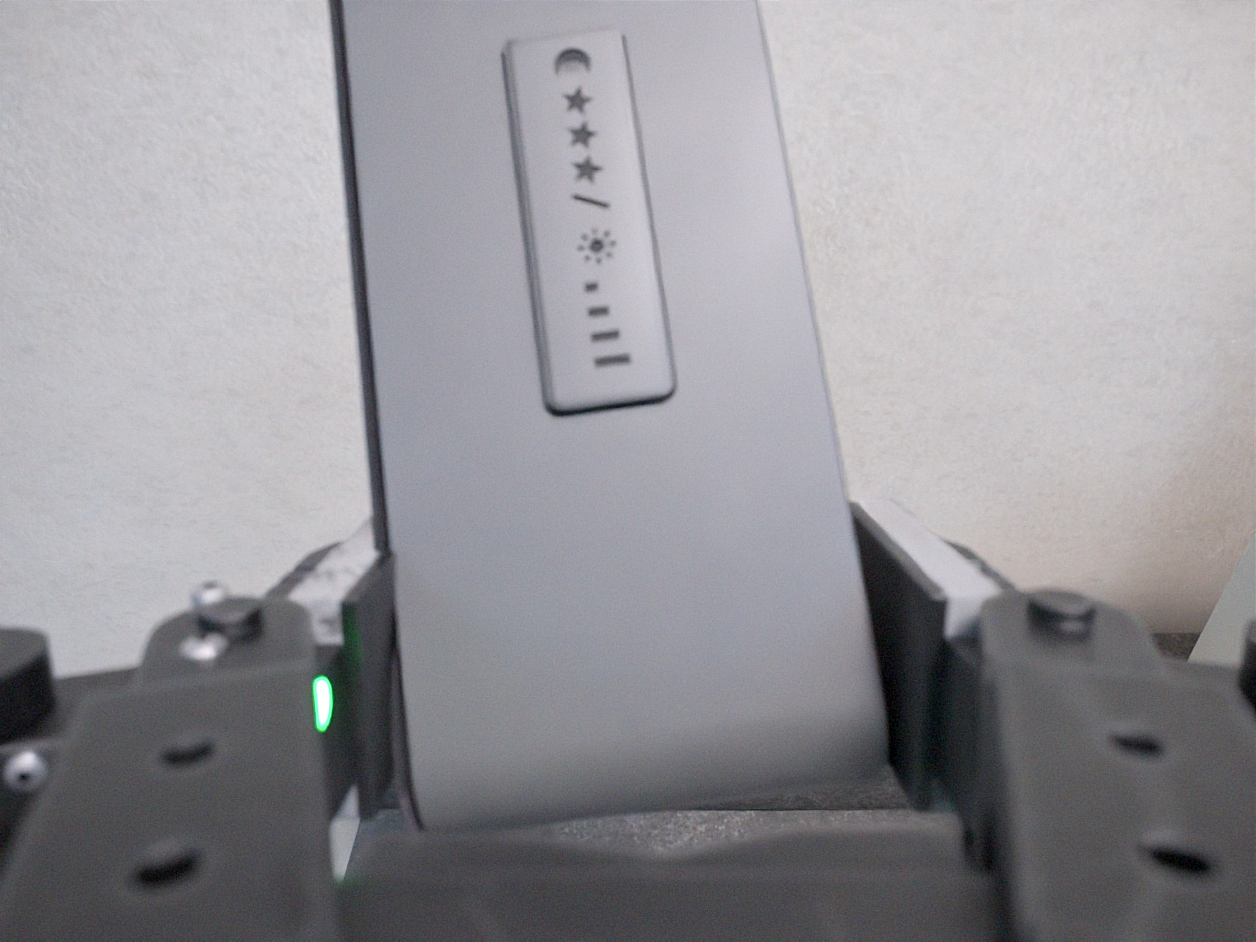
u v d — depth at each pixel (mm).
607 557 91
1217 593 342
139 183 255
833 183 248
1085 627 68
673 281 96
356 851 405
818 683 88
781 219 97
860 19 223
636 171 97
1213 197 247
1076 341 276
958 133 239
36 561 351
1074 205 250
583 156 97
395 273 97
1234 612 270
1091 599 70
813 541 91
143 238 265
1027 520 322
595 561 91
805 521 91
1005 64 228
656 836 404
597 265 95
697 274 96
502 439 93
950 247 259
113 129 245
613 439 93
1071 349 278
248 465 318
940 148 241
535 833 408
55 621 373
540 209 96
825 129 239
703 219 97
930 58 228
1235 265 259
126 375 296
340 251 266
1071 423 295
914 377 286
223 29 229
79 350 290
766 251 96
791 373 94
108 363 293
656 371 93
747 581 90
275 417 304
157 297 277
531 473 93
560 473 93
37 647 66
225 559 347
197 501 329
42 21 229
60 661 390
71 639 380
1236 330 272
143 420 307
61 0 225
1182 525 321
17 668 63
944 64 228
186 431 309
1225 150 239
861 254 261
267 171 251
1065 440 300
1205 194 247
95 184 255
